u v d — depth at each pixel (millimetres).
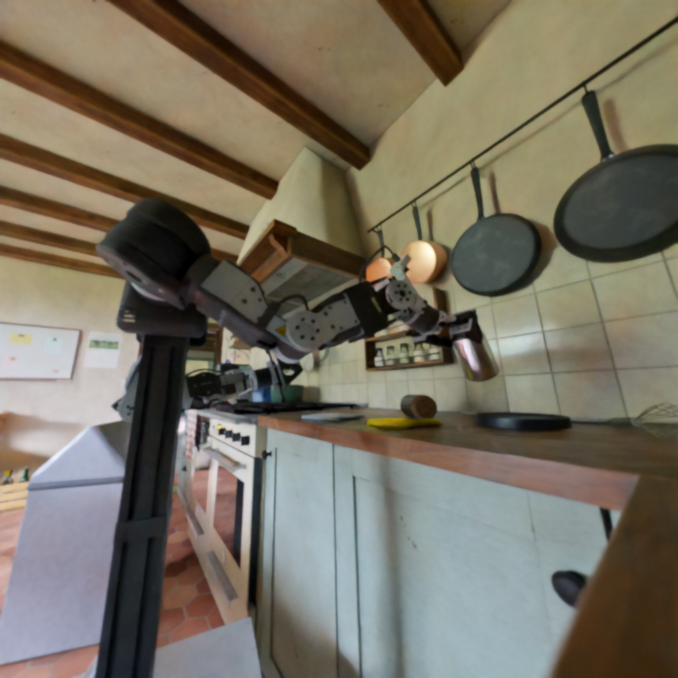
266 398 1891
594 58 797
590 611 98
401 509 509
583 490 281
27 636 982
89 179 1714
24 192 1938
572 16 856
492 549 380
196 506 1536
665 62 680
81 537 1082
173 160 1698
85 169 1711
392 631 493
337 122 1475
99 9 1029
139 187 1884
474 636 385
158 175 1812
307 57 1187
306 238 1270
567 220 723
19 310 2730
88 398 2917
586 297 739
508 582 361
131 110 1372
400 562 497
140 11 963
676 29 671
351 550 590
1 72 1135
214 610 1192
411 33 1034
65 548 1063
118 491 1146
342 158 1581
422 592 456
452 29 1102
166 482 392
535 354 818
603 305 710
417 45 1071
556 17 893
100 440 1172
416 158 1317
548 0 919
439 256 1041
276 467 935
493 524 377
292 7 1032
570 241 731
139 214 304
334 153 1547
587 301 736
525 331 847
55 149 1610
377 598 528
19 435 2569
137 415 395
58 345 2845
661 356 621
